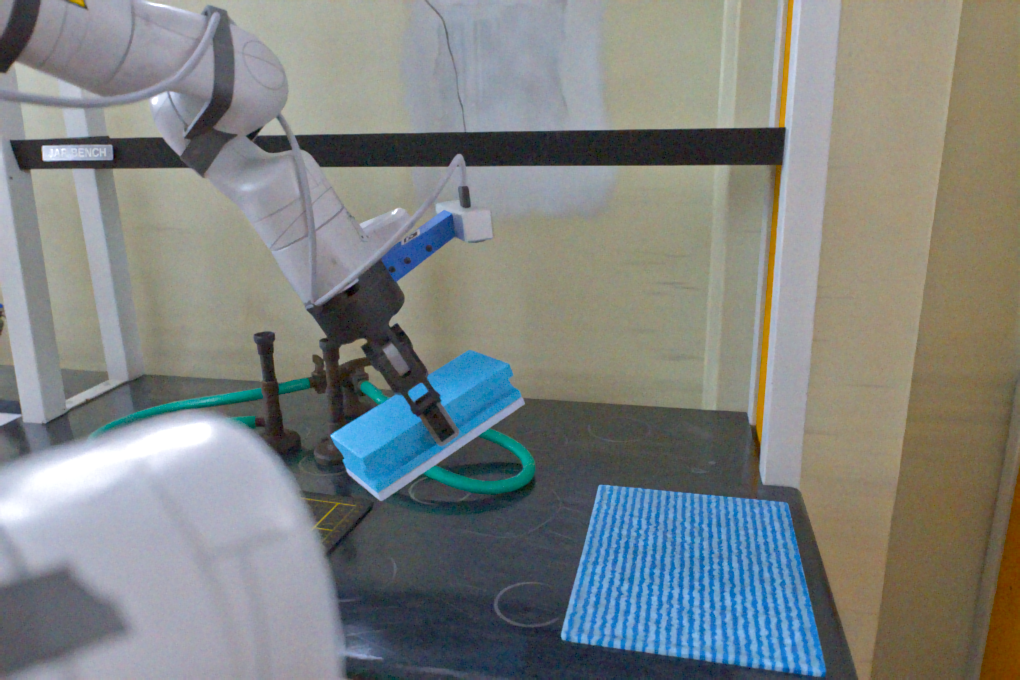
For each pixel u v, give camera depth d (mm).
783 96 850
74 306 1559
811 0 709
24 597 140
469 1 1219
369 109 1306
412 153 845
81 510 159
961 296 1177
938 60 884
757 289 964
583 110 1226
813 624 594
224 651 160
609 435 957
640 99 1203
